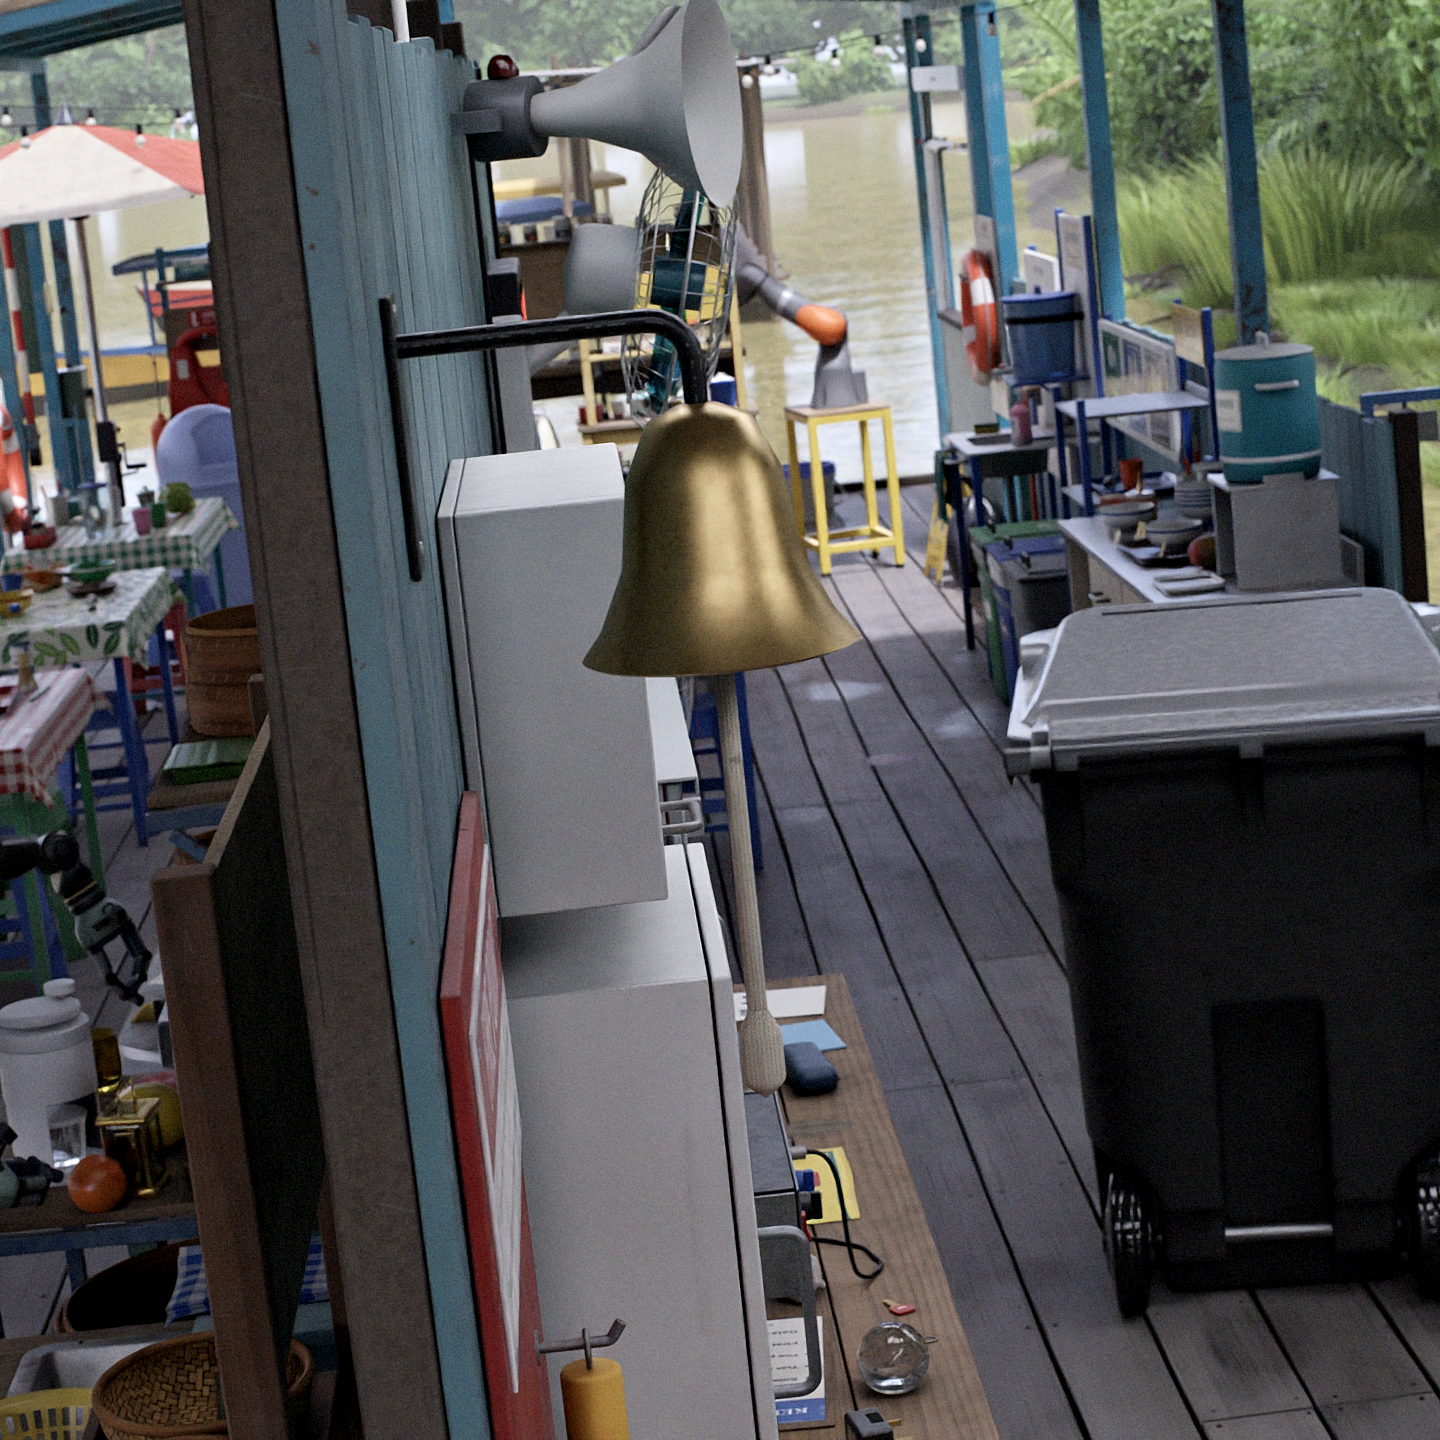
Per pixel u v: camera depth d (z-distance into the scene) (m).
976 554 11.676
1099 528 9.537
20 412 15.301
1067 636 6.179
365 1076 1.683
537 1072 2.308
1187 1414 5.517
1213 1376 5.657
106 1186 4.327
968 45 14.878
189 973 2.143
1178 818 5.719
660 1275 2.341
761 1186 3.470
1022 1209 6.586
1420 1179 5.830
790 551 1.896
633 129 3.567
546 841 2.307
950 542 14.170
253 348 1.609
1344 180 30.560
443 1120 1.690
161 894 2.132
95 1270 6.753
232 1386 2.199
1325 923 5.736
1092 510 9.883
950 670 12.380
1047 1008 7.938
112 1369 2.891
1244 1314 5.917
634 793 2.304
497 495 2.345
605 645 1.904
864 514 16.852
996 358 14.670
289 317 1.607
